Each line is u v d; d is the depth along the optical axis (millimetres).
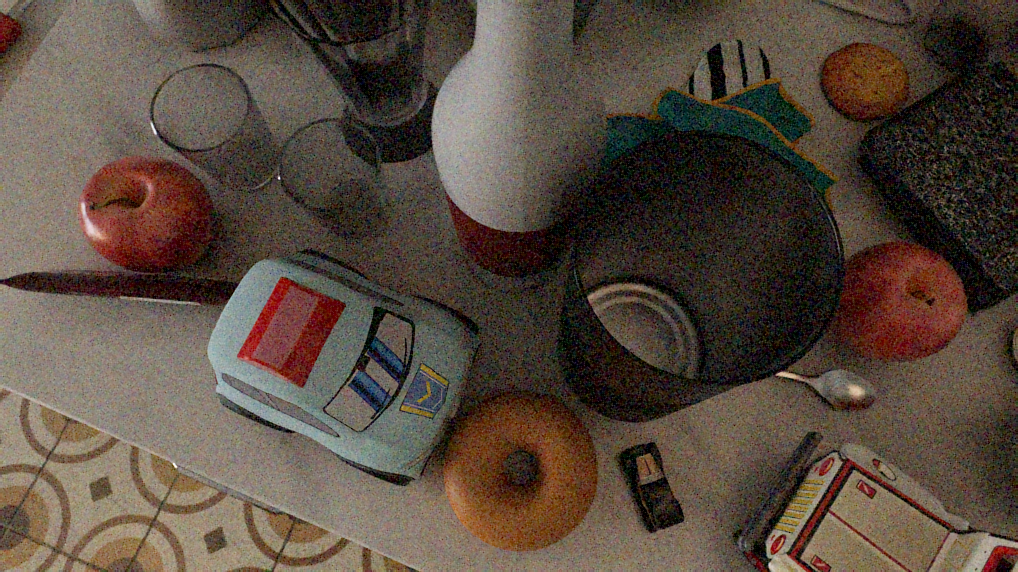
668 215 336
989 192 429
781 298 295
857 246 457
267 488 408
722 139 257
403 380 362
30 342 432
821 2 513
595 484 380
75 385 425
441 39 500
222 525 1224
